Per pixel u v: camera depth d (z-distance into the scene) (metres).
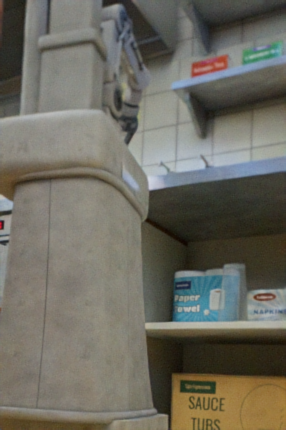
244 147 2.246
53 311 1.204
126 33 1.596
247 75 2.049
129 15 2.535
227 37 2.322
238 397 1.745
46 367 1.193
